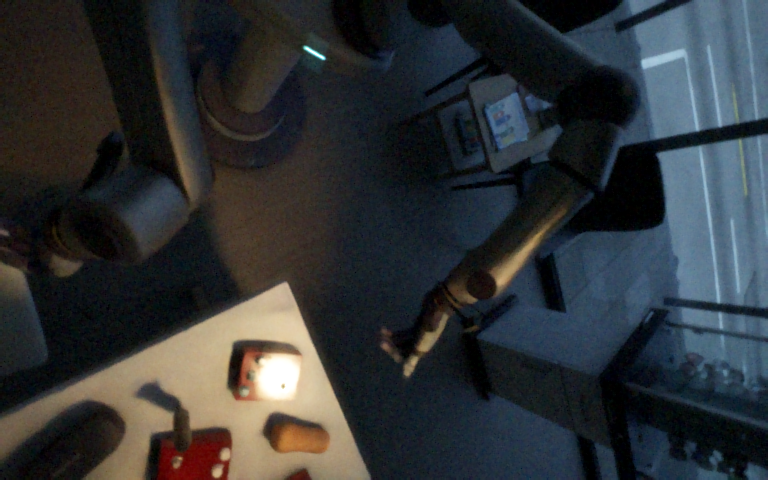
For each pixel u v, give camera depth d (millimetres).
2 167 982
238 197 1352
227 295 1327
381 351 1702
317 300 1525
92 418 495
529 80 468
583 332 1694
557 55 432
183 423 526
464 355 2008
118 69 259
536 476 2395
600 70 401
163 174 302
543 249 1650
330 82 1566
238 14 1352
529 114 1672
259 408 663
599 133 400
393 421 1737
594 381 1421
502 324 2015
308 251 1505
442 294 575
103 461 529
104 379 533
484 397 2080
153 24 236
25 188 1012
